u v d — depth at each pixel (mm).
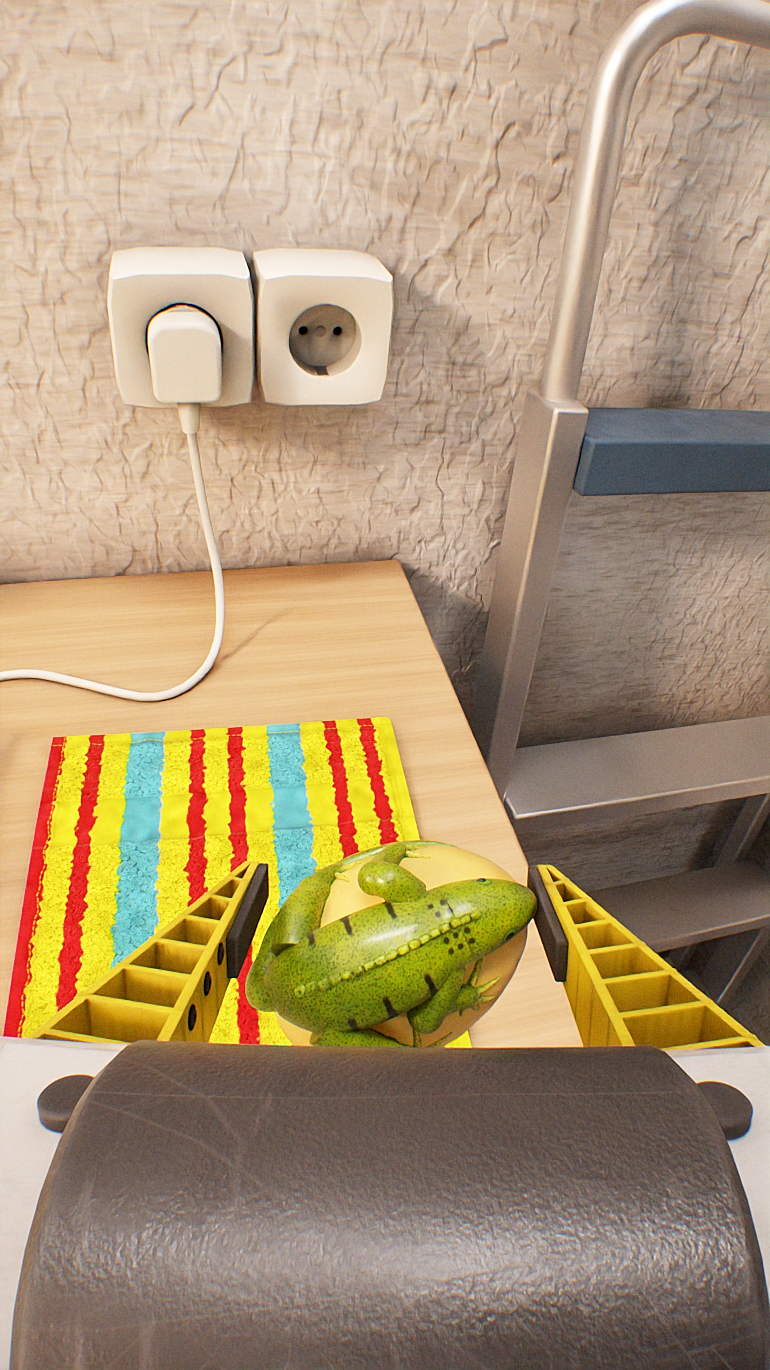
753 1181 57
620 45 330
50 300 389
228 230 389
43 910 328
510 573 503
